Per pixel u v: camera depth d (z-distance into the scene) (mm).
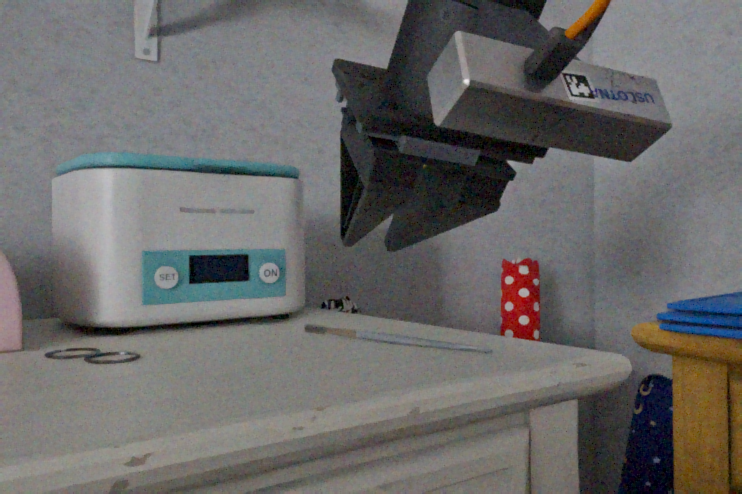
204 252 507
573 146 253
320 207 852
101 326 479
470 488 332
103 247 474
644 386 780
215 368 351
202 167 510
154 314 485
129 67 714
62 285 516
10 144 647
